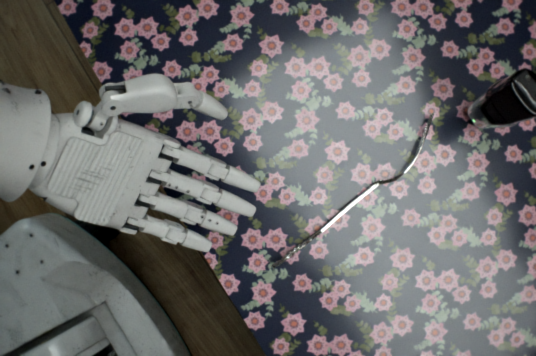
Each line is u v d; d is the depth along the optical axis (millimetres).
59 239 1020
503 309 680
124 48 691
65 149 475
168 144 530
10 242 1008
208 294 1381
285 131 687
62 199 493
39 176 464
